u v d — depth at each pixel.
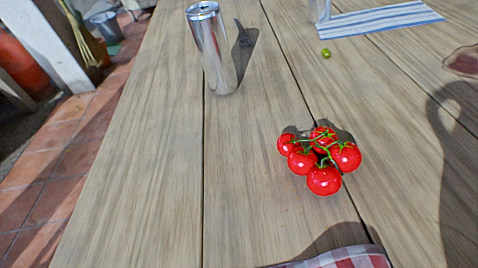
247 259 0.292
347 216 0.309
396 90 0.453
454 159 0.342
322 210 0.319
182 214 0.346
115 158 0.442
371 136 0.390
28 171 1.605
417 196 0.314
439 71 0.471
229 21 0.791
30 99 2.054
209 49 0.448
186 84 0.575
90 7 3.960
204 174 0.390
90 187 0.405
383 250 0.266
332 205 0.322
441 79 0.455
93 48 2.128
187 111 0.505
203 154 0.422
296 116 0.446
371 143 0.380
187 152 0.426
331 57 0.561
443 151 0.353
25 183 1.536
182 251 0.311
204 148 0.429
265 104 0.483
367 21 0.643
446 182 0.322
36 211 1.379
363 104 0.441
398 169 0.344
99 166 0.434
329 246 0.289
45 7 1.842
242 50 0.648
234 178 0.374
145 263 0.308
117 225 0.350
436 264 0.263
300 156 0.339
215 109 0.495
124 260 0.315
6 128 1.972
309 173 0.324
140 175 0.406
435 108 0.410
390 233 0.289
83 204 0.384
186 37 0.756
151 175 0.403
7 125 1.999
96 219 0.362
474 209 0.295
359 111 0.431
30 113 2.066
